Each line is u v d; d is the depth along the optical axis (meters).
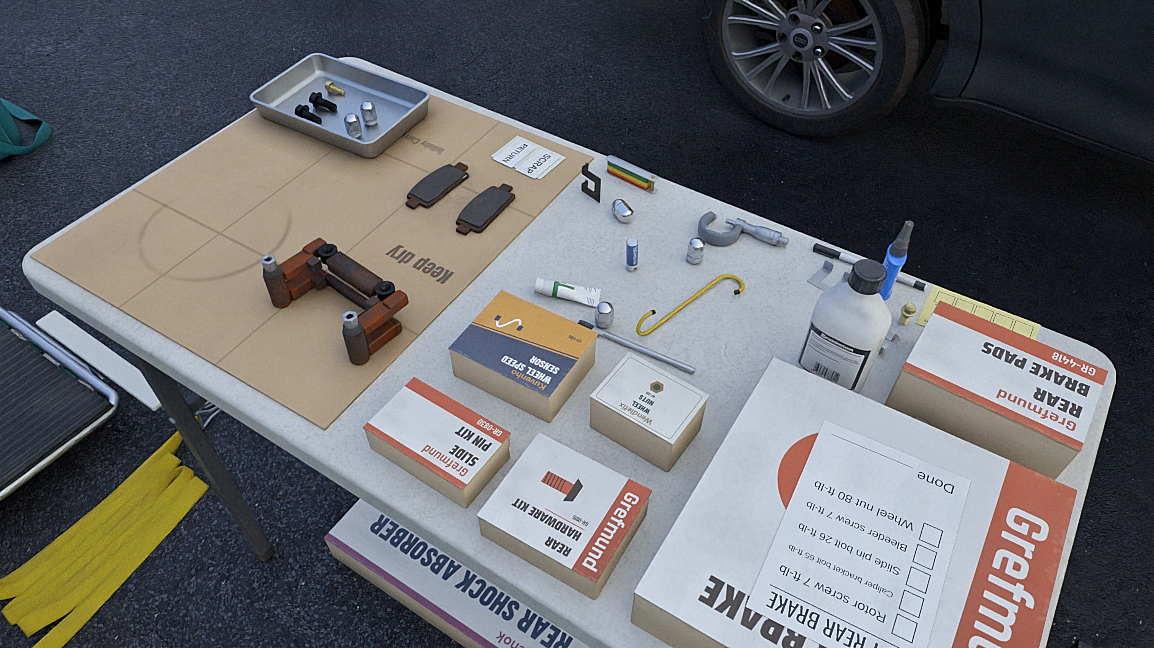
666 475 0.845
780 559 0.715
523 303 0.938
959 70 2.048
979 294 2.045
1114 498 1.670
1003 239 2.179
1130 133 1.956
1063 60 1.900
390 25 2.893
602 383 0.854
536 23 2.910
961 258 2.130
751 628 0.676
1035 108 2.041
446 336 0.968
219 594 1.525
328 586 1.536
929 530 0.734
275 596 1.523
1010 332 0.885
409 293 1.008
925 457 0.785
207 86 2.631
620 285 1.025
